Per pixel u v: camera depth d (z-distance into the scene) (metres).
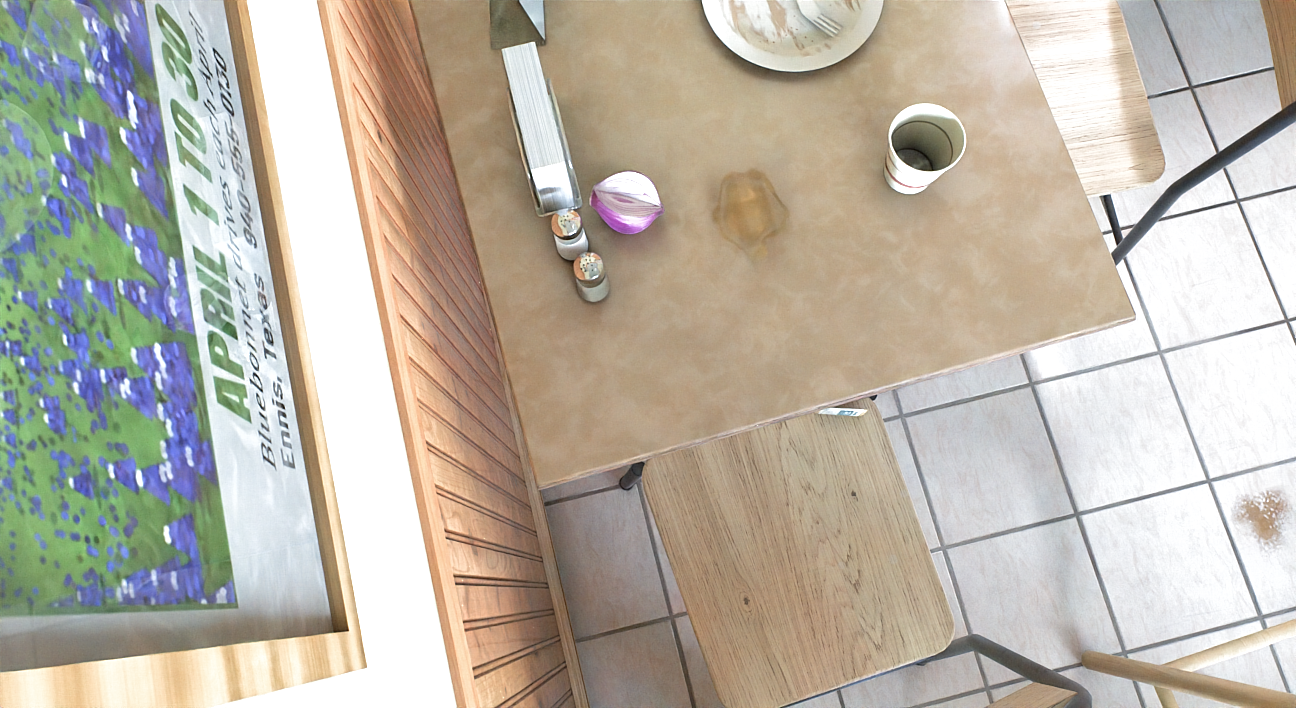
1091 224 1.174
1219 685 1.415
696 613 1.358
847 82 1.219
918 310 1.154
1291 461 1.847
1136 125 1.508
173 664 0.361
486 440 1.426
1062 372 1.888
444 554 0.885
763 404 1.132
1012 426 1.867
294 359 0.599
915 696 1.762
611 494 1.849
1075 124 1.510
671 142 1.204
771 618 1.355
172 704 0.353
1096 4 1.554
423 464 0.901
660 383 1.139
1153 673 1.558
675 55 1.230
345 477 0.694
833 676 1.337
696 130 1.207
